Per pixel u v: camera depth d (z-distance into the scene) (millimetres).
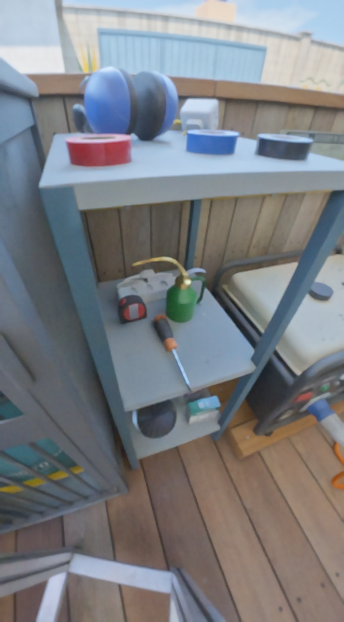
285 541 635
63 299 406
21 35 2899
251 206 755
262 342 453
